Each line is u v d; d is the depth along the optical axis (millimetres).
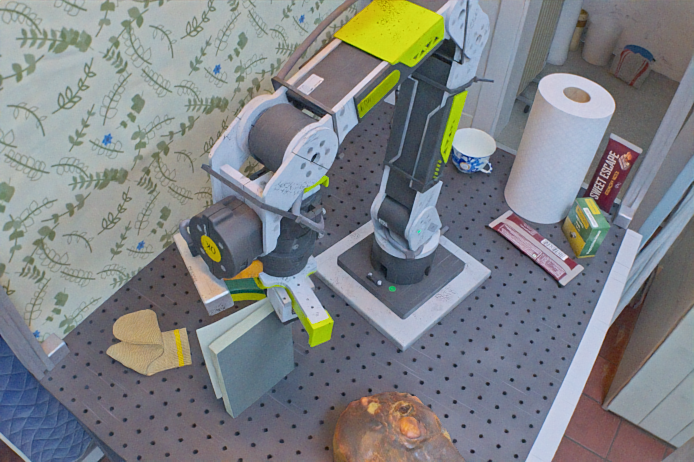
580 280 890
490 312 840
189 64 746
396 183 714
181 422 699
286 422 709
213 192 488
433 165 665
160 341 758
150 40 666
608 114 813
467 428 714
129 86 673
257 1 801
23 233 630
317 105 454
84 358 750
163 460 663
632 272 1255
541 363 790
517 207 978
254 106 459
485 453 692
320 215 506
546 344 806
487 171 1019
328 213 962
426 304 825
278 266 540
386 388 749
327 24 493
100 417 694
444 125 627
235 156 482
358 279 840
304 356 775
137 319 790
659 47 2830
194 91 780
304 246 543
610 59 2965
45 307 714
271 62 904
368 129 1126
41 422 961
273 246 490
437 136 633
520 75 2256
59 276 713
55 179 638
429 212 737
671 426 1396
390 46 479
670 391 1327
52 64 562
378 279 825
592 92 852
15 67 524
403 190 712
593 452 1470
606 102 835
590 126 814
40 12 518
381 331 802
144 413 703
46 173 622
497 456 689
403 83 630
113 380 731
